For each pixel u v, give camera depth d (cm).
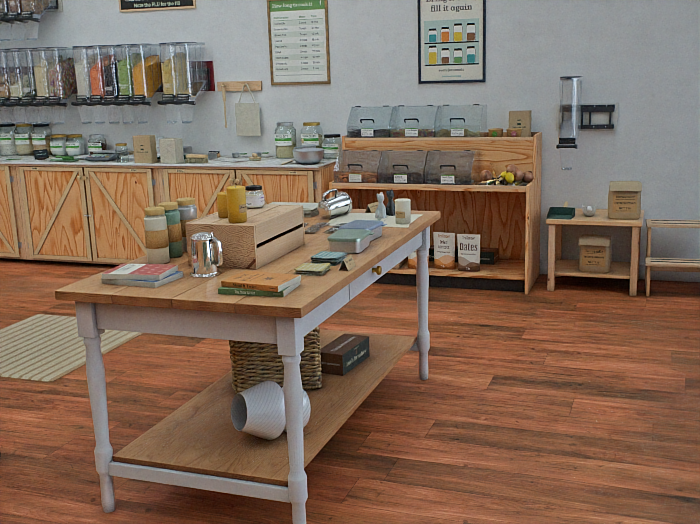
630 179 553.7
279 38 612.9
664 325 468.1
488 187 530.8
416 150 558.5
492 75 568.7
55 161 643.6
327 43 600.8
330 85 608.6
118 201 627.6
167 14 639.6
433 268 569.5
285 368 254.2
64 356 447.3
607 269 534.0
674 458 315.6
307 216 384.5
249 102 632.8
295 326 249.1
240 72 629.9
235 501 294.5
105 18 658.2
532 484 299.5
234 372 331.9
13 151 699.7
